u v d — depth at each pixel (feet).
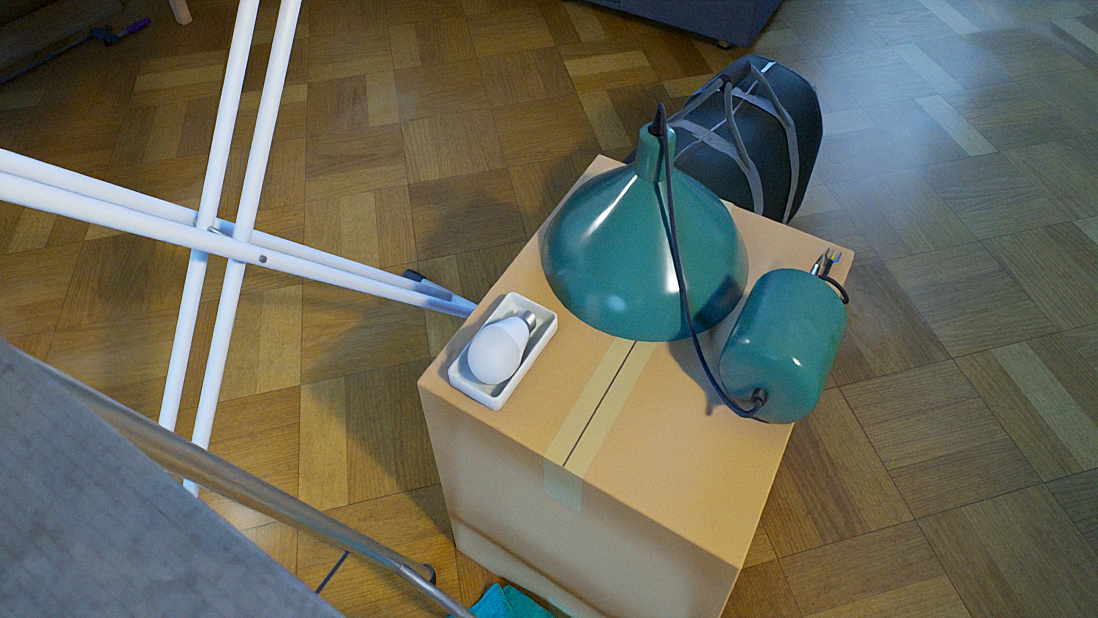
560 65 6.488
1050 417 3.963
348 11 7.233
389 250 4.913
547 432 2.397
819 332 2.234
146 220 1.976
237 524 3.604
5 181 1.620
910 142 5.669
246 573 0.806
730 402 2.354
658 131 2.509
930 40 6.730
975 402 4.035
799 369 2.151
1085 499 3.637
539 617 3.196
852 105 6.021
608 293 2.637
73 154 5.687
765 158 4.008
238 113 6.043
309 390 4.146
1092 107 5.963
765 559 3.454
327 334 4.424
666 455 2.334
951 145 5.637
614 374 2.551
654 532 2.240
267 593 0.791
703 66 6.454
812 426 3.946
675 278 2.603
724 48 6.632
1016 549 3.469
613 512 2.312
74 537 0.840
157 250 4.941
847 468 3.772
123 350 4.357
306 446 3.900
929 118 5.885
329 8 7.282
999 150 5.588
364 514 3.634
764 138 4.054
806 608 3.298
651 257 2.601
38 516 0.858
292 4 2.275
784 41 6.741
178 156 5.654
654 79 6.316
